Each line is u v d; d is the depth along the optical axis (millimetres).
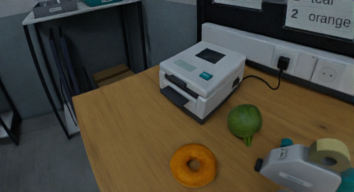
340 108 195
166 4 1029
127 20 1667
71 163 822
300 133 205
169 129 351
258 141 240
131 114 424
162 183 209
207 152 237
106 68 1611
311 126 204
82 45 1471
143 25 1261
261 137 246
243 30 571
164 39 1117
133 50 1674
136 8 1429
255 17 480
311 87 316
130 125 382
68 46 1408
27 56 1235
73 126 1122
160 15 1112
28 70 1243
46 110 1335
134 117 411
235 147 249
